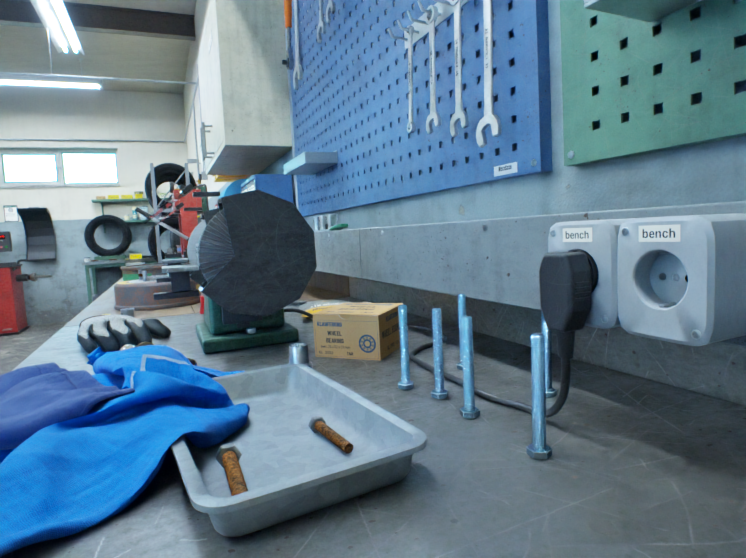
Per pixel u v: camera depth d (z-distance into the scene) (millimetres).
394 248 811
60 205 6926
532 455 350
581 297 363
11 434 356
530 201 674
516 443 378
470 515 285
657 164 496
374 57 1045
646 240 325
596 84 531
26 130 6694
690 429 382
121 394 398
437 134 841
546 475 326
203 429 363
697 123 434
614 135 517
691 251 298
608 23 510
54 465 324
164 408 396
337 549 261
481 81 717
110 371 484
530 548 252
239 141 1676
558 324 373
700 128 432
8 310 6124
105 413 378
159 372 448
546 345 471
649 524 266
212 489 328
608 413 425
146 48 5645
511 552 250
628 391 477
